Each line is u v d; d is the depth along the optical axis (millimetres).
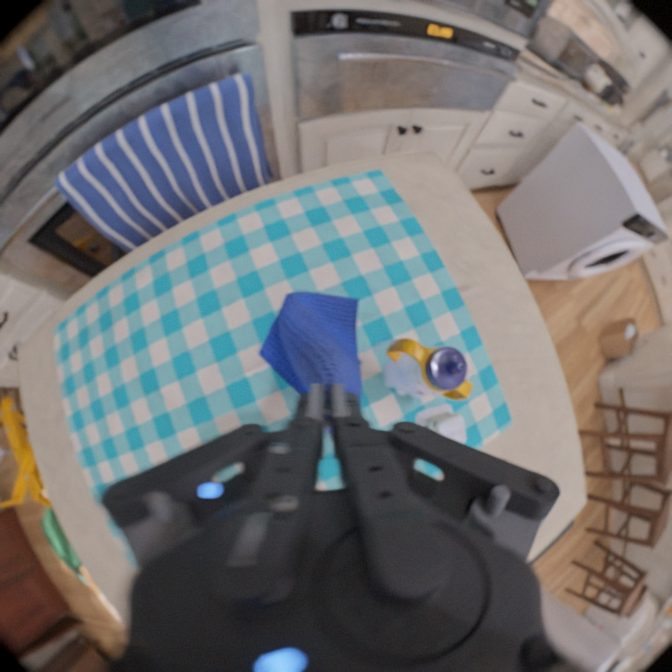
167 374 322
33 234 259
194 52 185
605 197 507
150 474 51
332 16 205
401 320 357
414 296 364
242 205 376
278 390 330
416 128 570
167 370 323
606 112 449
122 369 317
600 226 580
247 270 356
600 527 948
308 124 479
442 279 373
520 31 200
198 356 330
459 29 237
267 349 328
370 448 63
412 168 414
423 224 390
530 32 189
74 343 315
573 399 1102
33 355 299
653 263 1196
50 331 313
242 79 246
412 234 383
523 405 348
